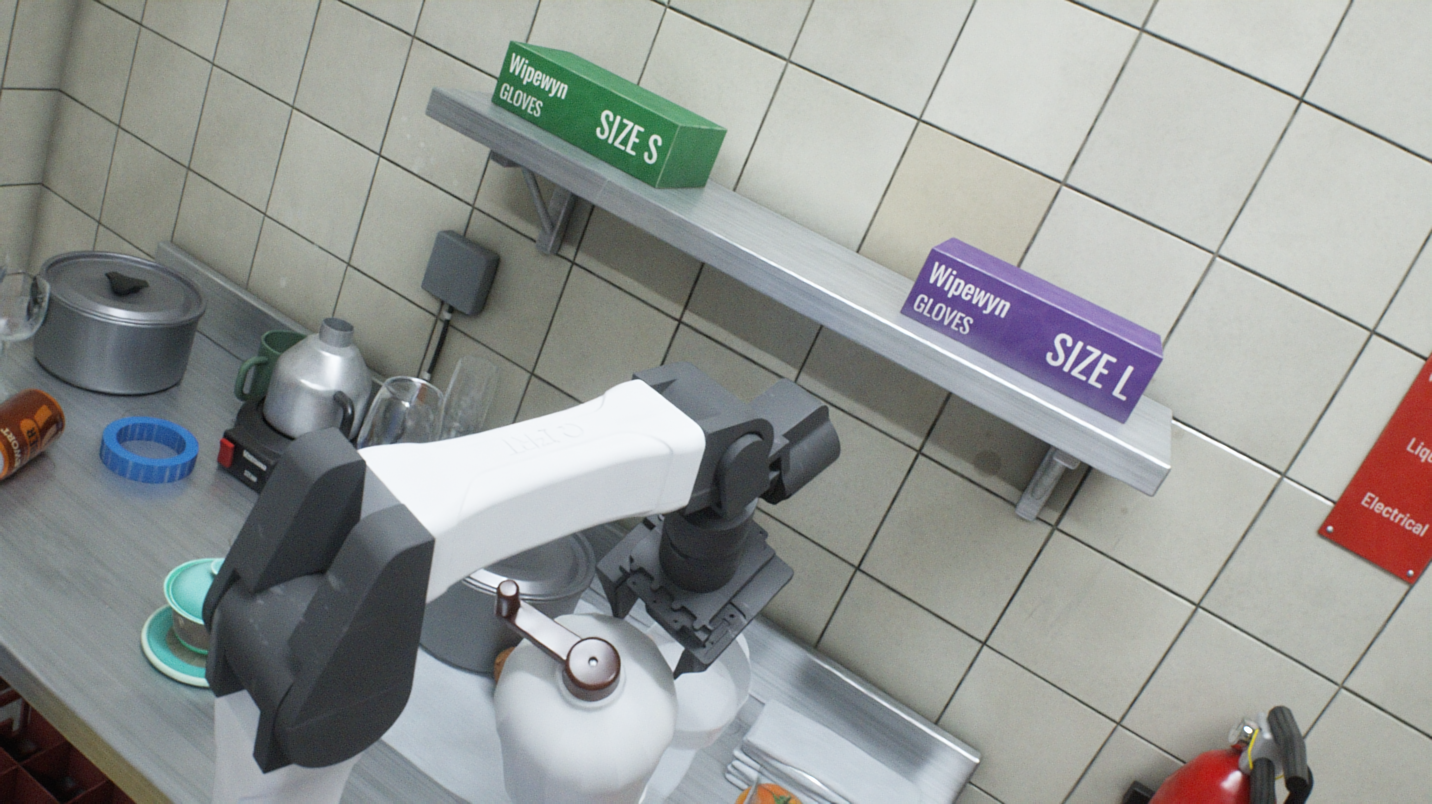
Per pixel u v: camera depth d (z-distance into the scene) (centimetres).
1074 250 105.1
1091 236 104.2
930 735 118.3
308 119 141.6
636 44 120.3
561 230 127.0
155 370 132.7
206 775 87.9
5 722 153.1
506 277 133.3
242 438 125.0
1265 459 101.3
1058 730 114.7
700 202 105.9
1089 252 104.6
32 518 106.5
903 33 108.1
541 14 124.5
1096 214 103.7
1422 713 99.0
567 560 116.0
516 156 103.6
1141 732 111.0
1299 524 101.1
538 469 52.3
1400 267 93.5
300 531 48.6
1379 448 96.7
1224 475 103.2
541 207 121.4
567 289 129.9
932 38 107.0
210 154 150.1
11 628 92.9
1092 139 102.6
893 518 118.0
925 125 108.9
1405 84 90.6
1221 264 99.9
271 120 144.3
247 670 47.9
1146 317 103.5
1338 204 94.8
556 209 125.5
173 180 154.0
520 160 103.5
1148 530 107.1
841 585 122.1
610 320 128.2
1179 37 97.8
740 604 76.1
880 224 112.6
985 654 116.5
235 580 50.1
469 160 132.4
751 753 110.7
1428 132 90.5
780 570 78.4
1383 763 101.3
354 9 135.5
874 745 121.4
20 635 92.6
